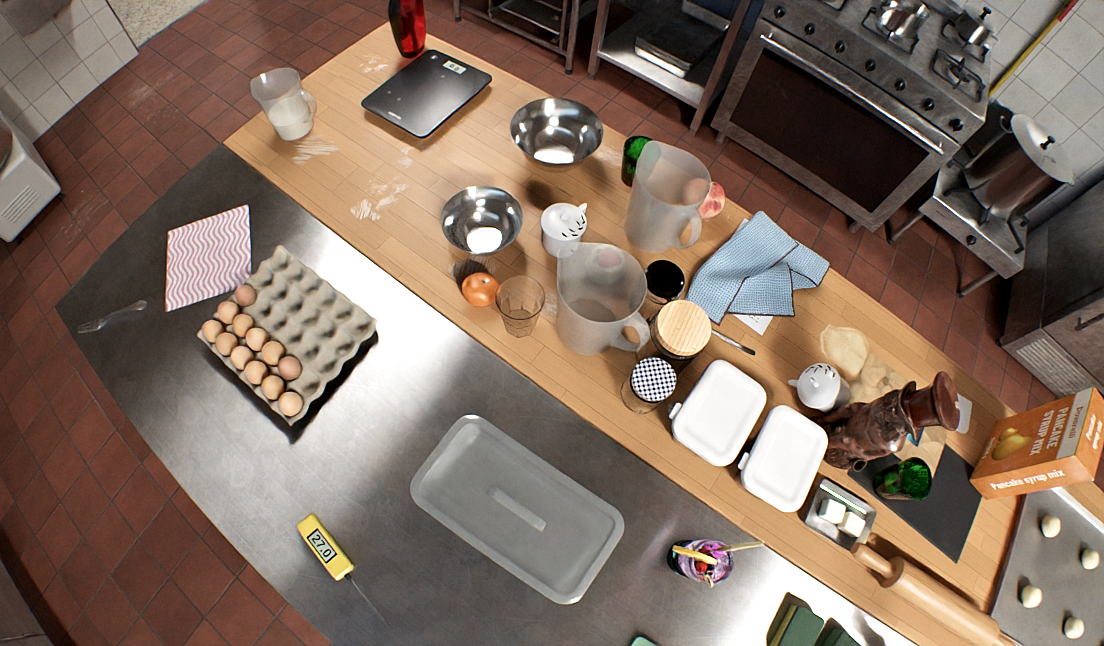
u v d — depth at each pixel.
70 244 1.856
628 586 0.778
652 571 0.790
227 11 2.572
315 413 0.851
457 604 0.747
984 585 0.791
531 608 0.754
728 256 1.033
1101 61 1.331
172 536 1.446
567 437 0.872
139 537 1.426
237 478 0.791
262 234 0.986
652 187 1.102
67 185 1.987
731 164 2.268
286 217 1.006
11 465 1.440
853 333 0.996
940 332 2.005
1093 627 0.743
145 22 2.538
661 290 0.845
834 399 0.820
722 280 0.992
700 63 2.265
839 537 0.825
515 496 0.825
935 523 0.839
